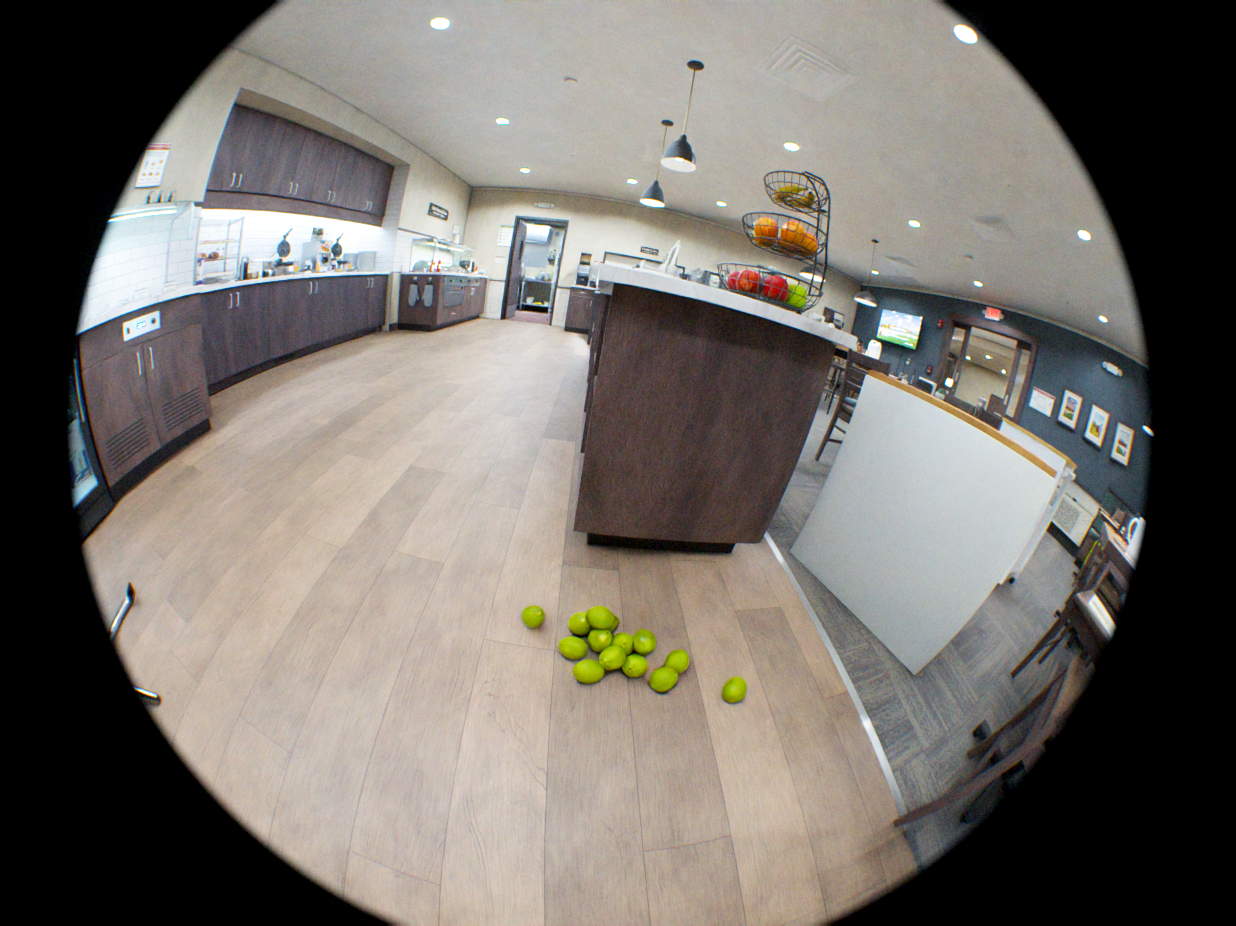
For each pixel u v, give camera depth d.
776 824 0.274
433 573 0.841
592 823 0.312
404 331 4.091
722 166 3.108
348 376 2.149
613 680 0.656
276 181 1.323
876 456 0.883
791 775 0.390
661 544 1.133
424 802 0.269
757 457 0.944
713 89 1.612
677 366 0.830
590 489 0.959
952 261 2.513
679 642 0.785
